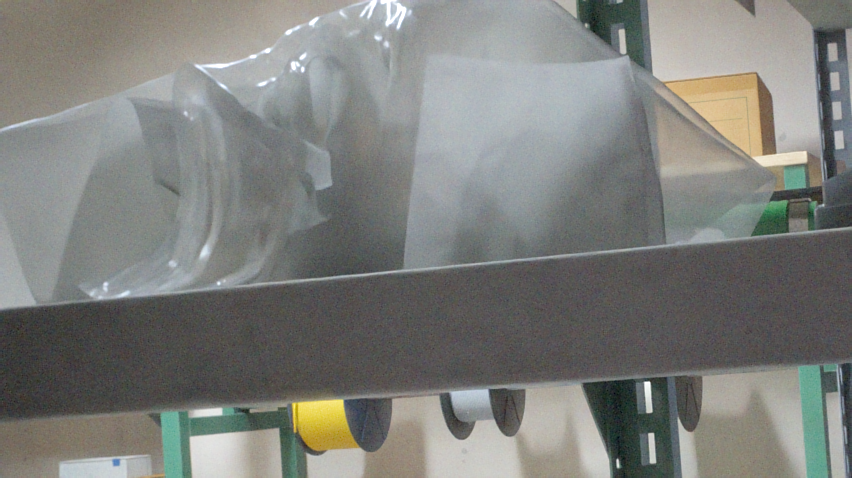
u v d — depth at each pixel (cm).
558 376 37.3
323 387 38.9
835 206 66.1
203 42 308.0
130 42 312.2
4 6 319.6
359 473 299.1
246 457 305.3
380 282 38.5
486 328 37.8
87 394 40.6
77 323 40.7
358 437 270.4
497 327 37.7
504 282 37.7
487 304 37.8
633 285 36.8
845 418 226.7
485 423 292.5
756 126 246.2
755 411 279.1
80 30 315.1
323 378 38.9
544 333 37.4
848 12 216.9
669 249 36.6
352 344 38.7
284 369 39.2
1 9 319.8
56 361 40.9
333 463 300.5
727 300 36.2
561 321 37.3
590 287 37.1
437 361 38.1
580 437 287.6
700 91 247.7
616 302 36.9
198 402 39.8
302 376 39.0
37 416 41.1
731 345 36.2
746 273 36.1
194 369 39.8
